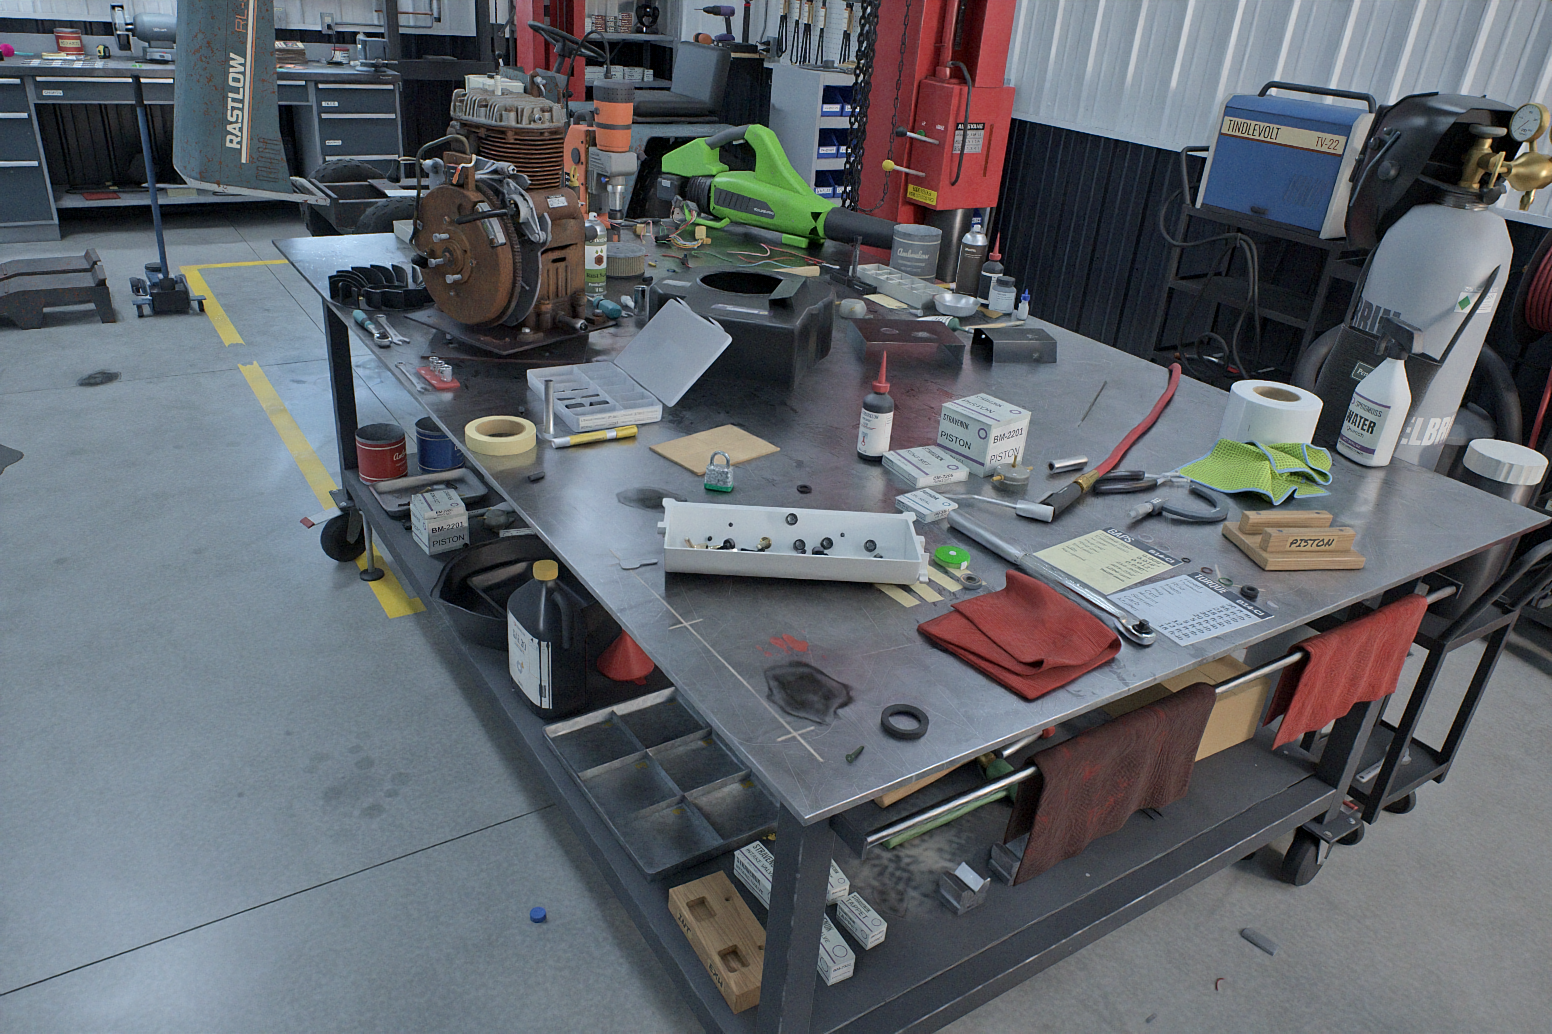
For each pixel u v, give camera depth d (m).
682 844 1.840
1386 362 1.936
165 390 4.207
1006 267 5.450
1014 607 1.403
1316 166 3.598
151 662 2.665
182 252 5.970
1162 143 4.555
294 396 4.251
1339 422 2.126
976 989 1.628
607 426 1.862
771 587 1.430
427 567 2.595
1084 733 1.399
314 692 2.608
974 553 1.558
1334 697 1.746
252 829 2.198
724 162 4.501
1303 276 4.175
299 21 6.692
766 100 6.899
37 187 5.812
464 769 2.405
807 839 1.239
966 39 3.440
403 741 2.473
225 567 3.084
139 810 2.221
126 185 6.406
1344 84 3.914
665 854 1.817
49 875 2.054
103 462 3.616
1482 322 2.058
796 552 1.489
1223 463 1.920
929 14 3.327
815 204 3.141
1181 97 4.465
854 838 1.209
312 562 3.144
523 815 2.295
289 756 2.400
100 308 4.809
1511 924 2.225
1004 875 1.816
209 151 3.717
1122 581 1.514
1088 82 4.829
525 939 2.005
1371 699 1.833
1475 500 1.873
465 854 2.181
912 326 2.396
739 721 1.171
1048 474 1.834
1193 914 2.184
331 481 3.616
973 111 3.368
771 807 1.938
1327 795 2.097
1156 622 1.421
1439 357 2.075
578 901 2.094
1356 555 1.604
